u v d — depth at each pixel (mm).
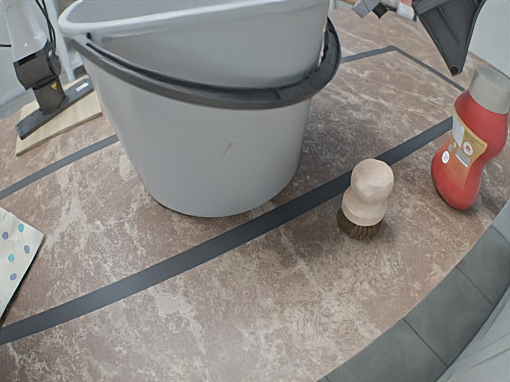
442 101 537
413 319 931
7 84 2040
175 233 356
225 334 275
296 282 312
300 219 365
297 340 269
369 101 528
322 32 263
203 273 321
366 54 663
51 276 309
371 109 512
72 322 272
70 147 470
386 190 294
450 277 1023
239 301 299
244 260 331
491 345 535
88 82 585
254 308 294
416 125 483
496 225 1161
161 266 326
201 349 264
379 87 562
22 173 432
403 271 311
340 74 593
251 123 267
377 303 289
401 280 304
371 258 326
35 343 246
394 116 499
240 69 221
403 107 518
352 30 770
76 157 451
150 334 272
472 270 1029
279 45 221
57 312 278
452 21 230
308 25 229
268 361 255
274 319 285
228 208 352
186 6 393
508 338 465
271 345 267
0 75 1942
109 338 265
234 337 273
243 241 347
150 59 201
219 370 249
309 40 243
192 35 189
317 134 467
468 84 595
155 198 374
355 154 437
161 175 312
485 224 342
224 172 303
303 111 314
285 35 218
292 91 246
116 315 284
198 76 216
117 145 466
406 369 808
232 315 289
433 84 581
